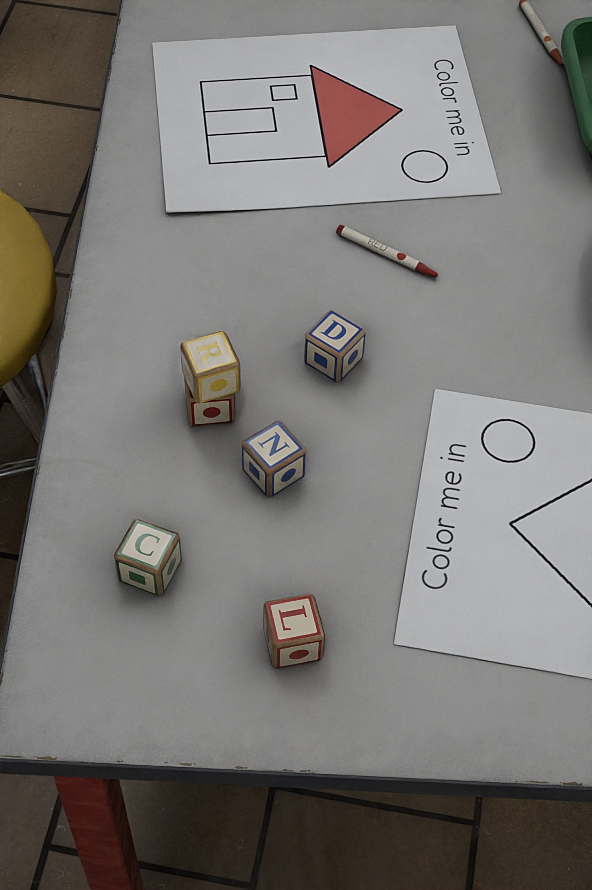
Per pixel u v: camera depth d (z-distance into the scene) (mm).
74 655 921
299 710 902
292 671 918
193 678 913
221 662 920
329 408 1041
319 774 879
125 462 1009
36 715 896
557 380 1061
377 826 1372
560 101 1239
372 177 1178
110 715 897
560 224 1154
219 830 1366
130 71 1249
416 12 1305
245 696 907
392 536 978
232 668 918
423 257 1129
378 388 1052
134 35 1277
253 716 899
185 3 1305
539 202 1168
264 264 1121
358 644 930
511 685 916
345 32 1284
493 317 1095
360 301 1101
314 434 1027
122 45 1269
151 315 1088
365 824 1373
